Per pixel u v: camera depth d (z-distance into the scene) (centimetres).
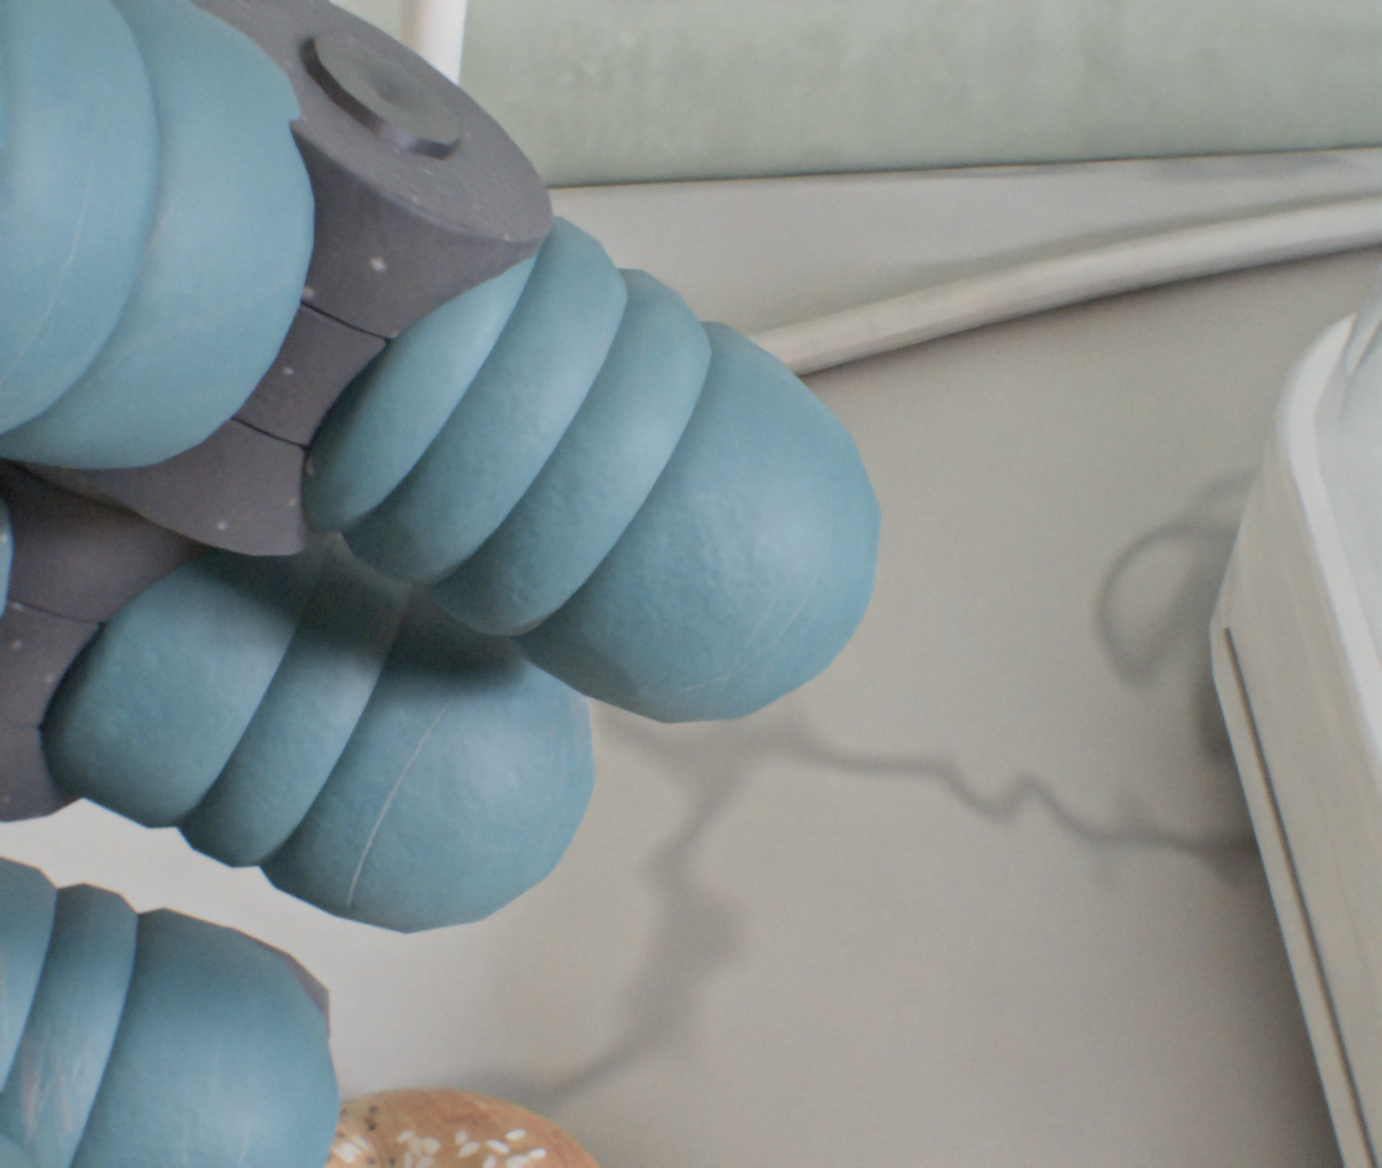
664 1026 33.4
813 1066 33.2
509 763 11.1
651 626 9.9
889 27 40.3
